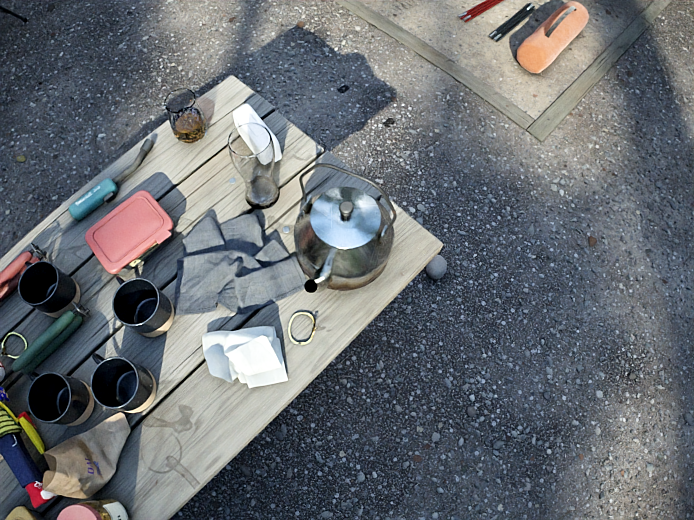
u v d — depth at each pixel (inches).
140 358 31.92
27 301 29.58
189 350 32.31
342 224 30.03
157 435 30.09
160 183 37.04
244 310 33.21
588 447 58.50
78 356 31.71
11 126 74.19
